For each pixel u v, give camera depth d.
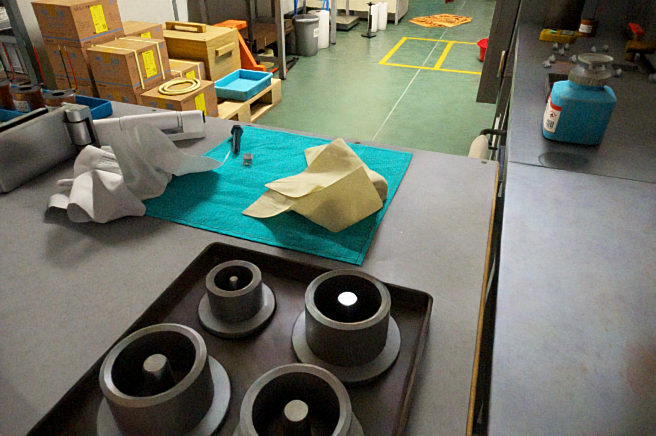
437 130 2.668
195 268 0.391
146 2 2.910
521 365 0.327
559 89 0.626
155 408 0.248
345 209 0.438
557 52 1.033
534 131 0.670
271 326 0.351
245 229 0.459
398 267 0.414
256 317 0.348
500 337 0.348
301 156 0.595
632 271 0.413
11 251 0.430
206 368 0.274
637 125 0.689
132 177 0.499
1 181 0.506
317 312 0.300
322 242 0.442
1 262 0.417
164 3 3.062
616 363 0.330
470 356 0.333
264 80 2.768
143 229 0.460
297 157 0.593
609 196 0.520
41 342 0.341
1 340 0.343
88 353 0.333
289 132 0.662
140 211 0.481
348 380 0.303
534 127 0.682
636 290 0.392
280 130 0.667
